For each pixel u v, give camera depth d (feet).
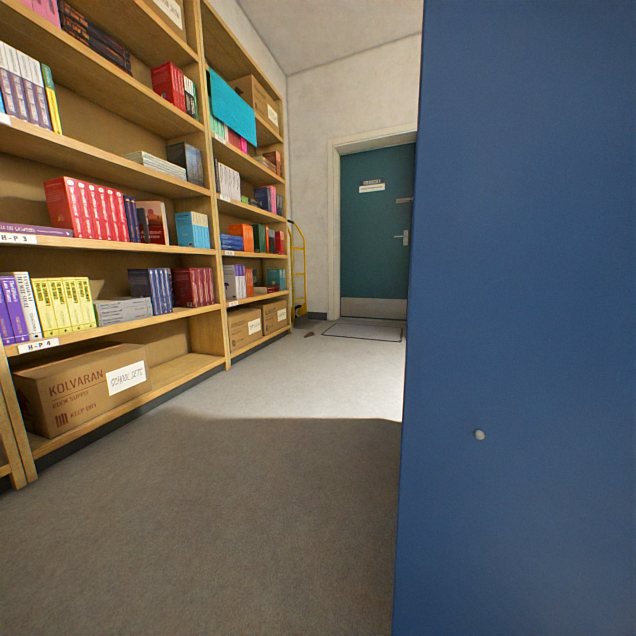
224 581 1.723
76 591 1.680
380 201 9.143
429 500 0.828
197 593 1.662
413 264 0.717
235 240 5.423
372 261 9.631
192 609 1.584
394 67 7.695
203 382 4.723
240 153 5.316
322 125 8.776
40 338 2.606
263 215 6.533
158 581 1.728
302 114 8.959
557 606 0.740
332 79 8.394
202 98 4.316
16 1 2.297
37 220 3.148
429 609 0.904
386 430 3.281
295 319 8.845
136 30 3.661
